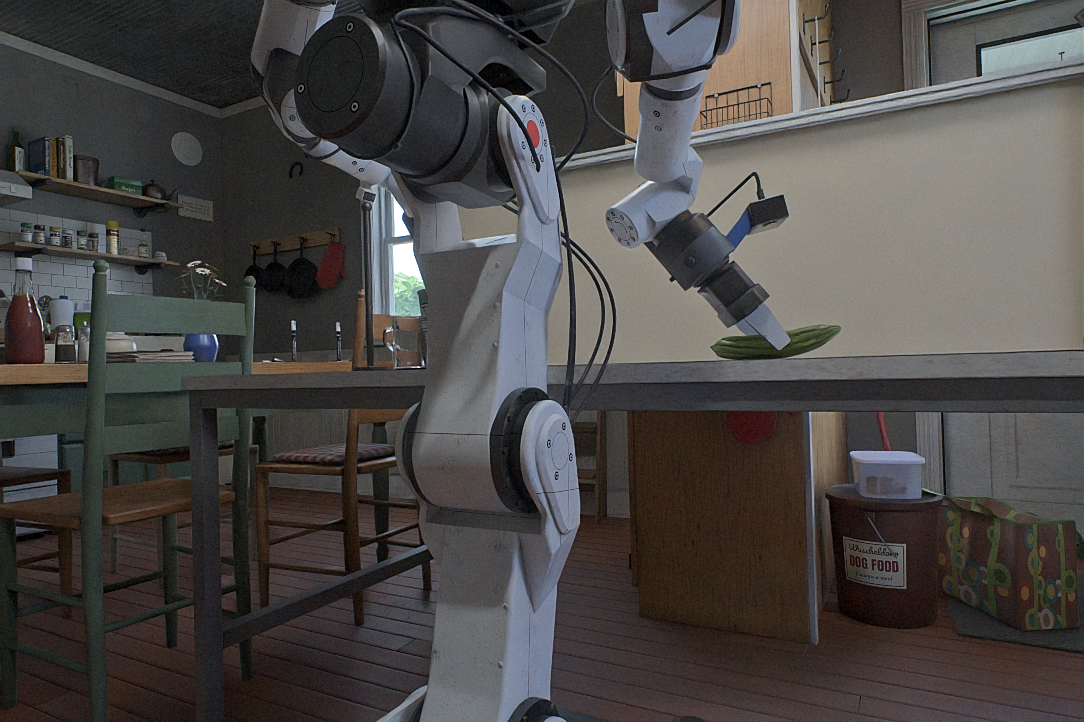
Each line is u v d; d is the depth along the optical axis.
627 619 1.920
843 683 1.506
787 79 1.736
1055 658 1.600
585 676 1.574
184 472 3.695
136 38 3.645
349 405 1.130
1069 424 2.504
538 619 0.791
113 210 4.007
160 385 1.422
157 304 1.408
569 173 1.875
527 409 0.738
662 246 0.913
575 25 3.338
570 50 3.352
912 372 0.731
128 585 1.723
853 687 1.486
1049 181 1.366
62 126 3.779
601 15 3.270
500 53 0.728
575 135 3.340
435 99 0.634
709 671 1.583
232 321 1.558
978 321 1.424
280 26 0.939
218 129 4.633
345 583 1.634
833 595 2.069
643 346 1.775
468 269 0.768
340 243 4.110
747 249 1.648
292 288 4.243
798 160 1.592
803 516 1.721
